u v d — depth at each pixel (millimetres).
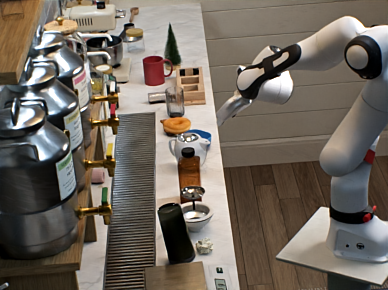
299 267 4147
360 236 2893
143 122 3444
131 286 2523
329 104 4883
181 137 3037
